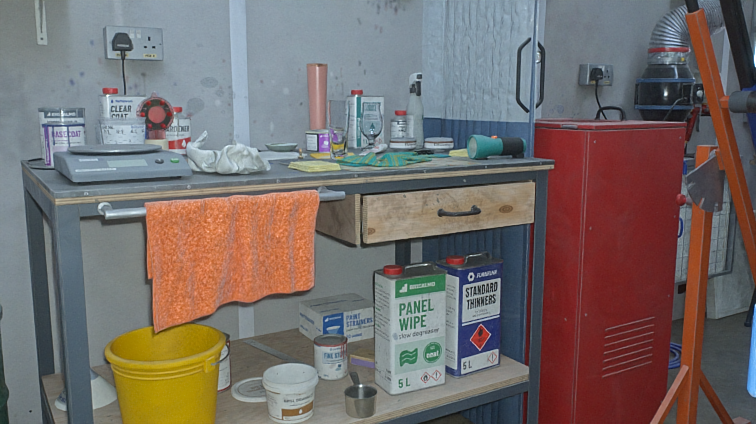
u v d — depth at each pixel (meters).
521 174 1.745
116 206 1.243
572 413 1.988
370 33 2.234
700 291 1.919
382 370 1.756
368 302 2.171
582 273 1.915
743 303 3.421
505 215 1.714
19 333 1.813
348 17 2.185
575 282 1.937
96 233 1.879
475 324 1.840
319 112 2.086
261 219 1.298
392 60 2.291
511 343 2.036
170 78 1.924
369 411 1.604
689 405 1.970
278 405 1.570
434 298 1.739
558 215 1.972
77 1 1.776
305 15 2.108
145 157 1.348
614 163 1.921
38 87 1.757
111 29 1.784
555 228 1.986
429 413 1.695
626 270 2.012
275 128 2.108
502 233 2.014
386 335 1.721
